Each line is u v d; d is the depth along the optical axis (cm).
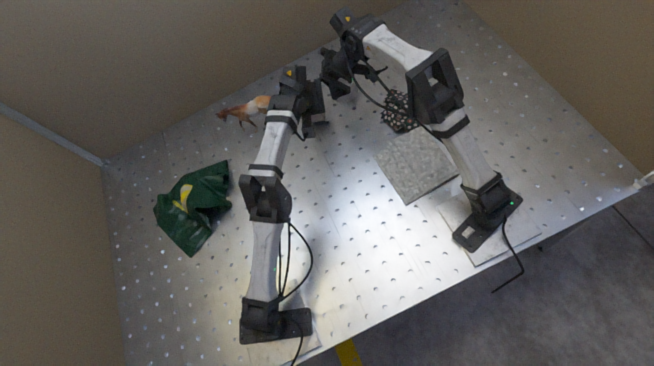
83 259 102.8
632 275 139.9
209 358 94.0
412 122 108.6
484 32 116.2
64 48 95.3
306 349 87.6
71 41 94.6
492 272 152.0
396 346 149.0
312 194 106.7
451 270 89.0
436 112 70.3
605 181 89.1
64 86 103.6
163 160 125.9
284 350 88.7
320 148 112.7
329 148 111.9
